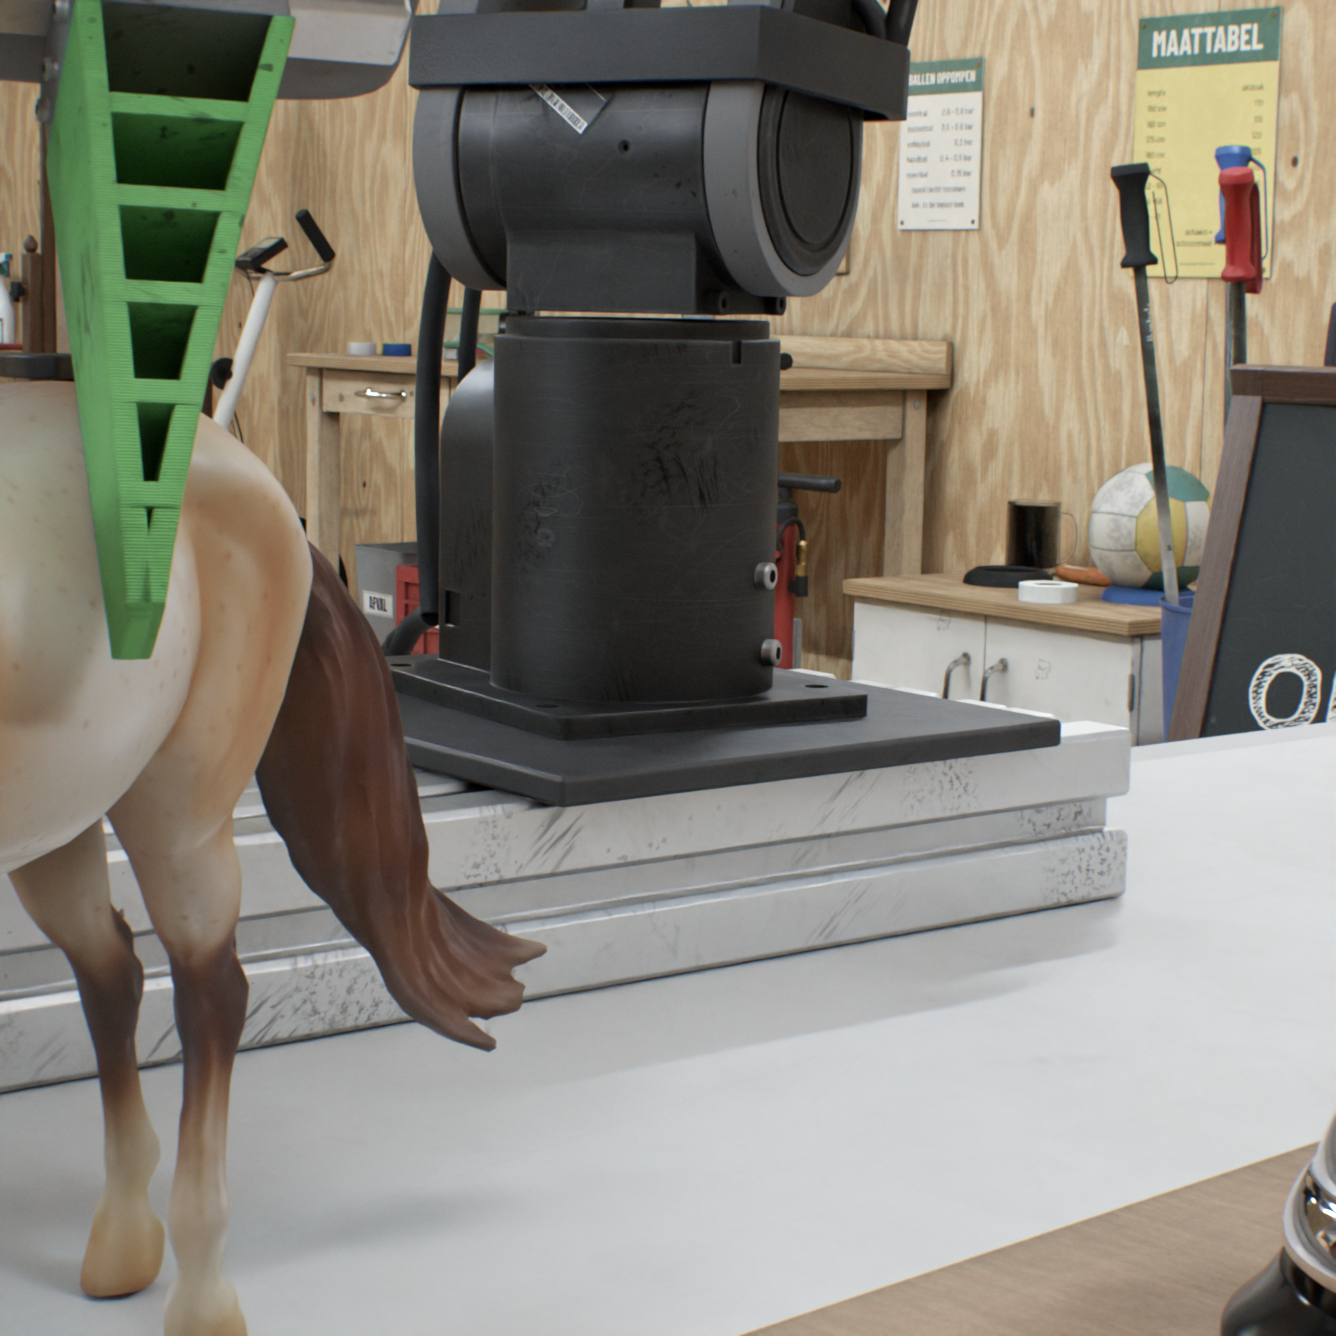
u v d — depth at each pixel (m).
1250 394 3.126
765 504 0.608
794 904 0.584
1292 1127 0.472
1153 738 4.077
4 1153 0.445
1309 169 4.289
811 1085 0.491
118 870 0.484
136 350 0.302
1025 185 4.778
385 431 6.484
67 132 0.316
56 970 0.487
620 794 0.540
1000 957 0.589
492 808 0.534
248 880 0.501
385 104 6.395
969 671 4.306
